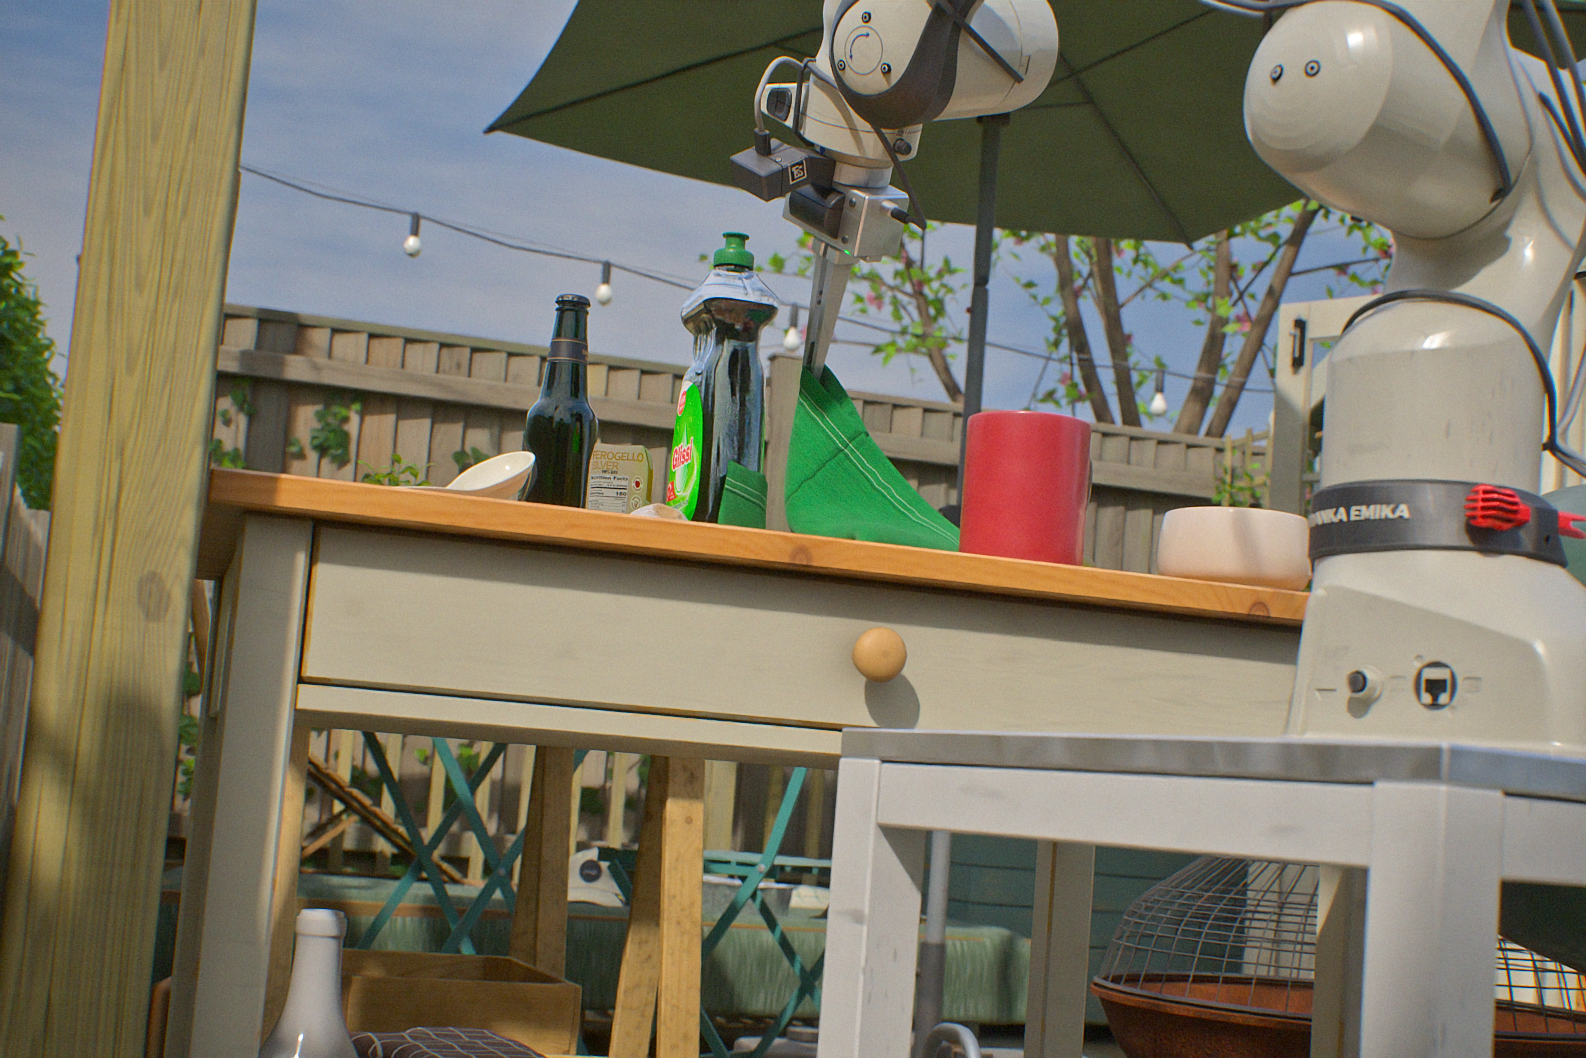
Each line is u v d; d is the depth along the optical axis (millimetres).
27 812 1100
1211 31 4376
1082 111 4925
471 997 2670
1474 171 1084
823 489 1643
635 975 2627
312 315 5983
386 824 5035
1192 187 5163
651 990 2636
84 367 1125
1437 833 815
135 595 1123
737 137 4985
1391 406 1081
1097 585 1349
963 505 1397
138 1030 1108
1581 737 981
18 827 1101
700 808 2510
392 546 1245
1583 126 1124
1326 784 868
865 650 1294
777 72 4760
